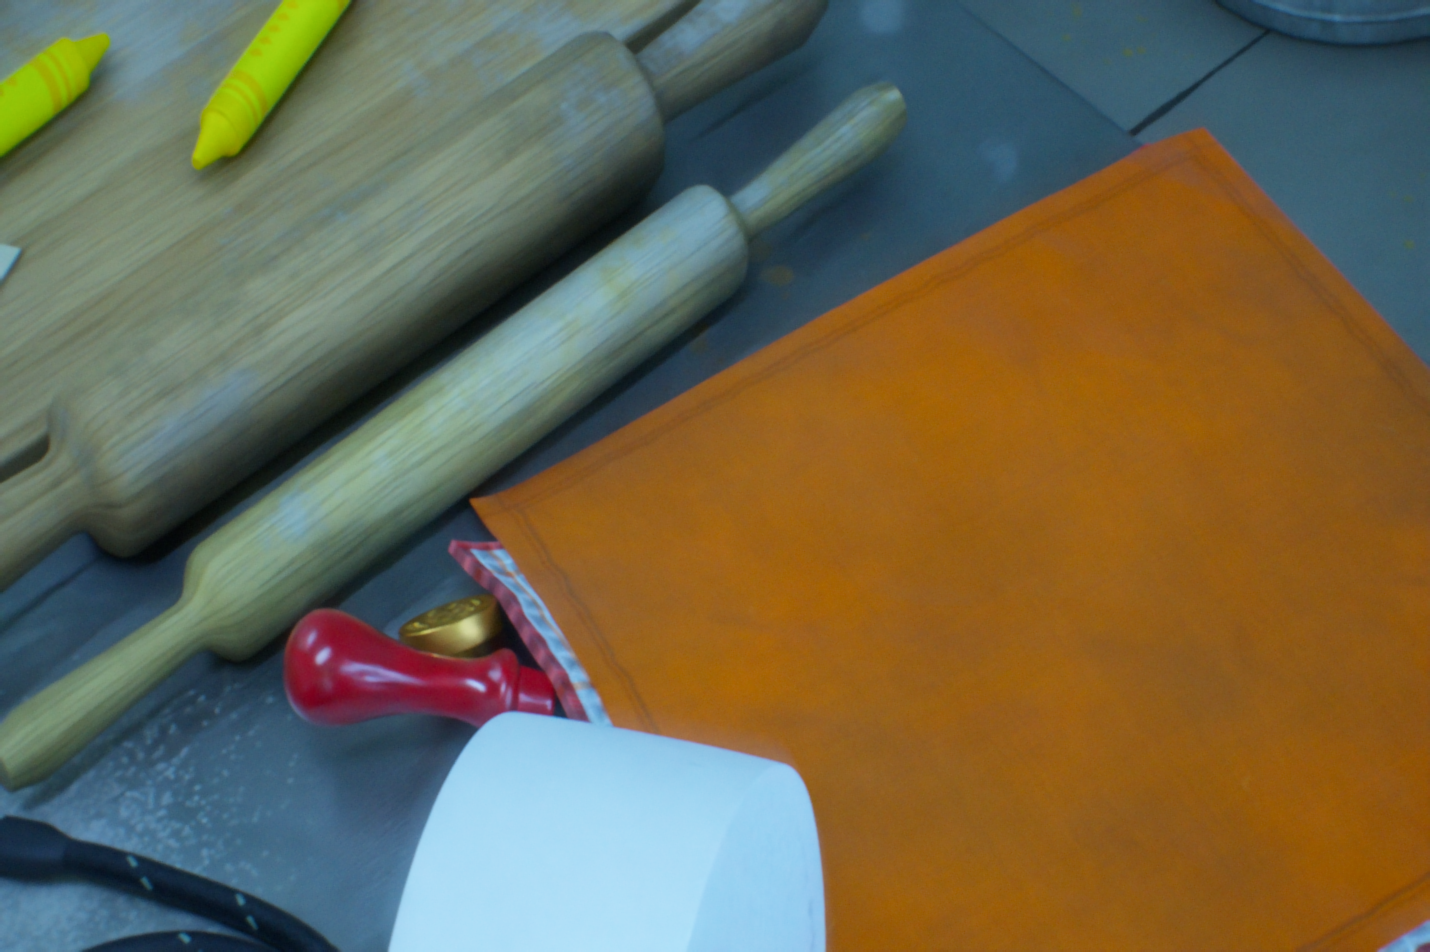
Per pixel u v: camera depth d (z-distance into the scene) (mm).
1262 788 1055
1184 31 2748
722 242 1194
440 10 1295
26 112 1262
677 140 1268
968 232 1223
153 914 1073
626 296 1178
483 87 1266
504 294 1217
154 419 1143
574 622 1118
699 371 1194
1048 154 1244
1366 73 2697
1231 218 1208
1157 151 1233
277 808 1094
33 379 1195
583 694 1093
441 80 1270
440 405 1150
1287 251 1196
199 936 1054
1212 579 1108
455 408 1151
